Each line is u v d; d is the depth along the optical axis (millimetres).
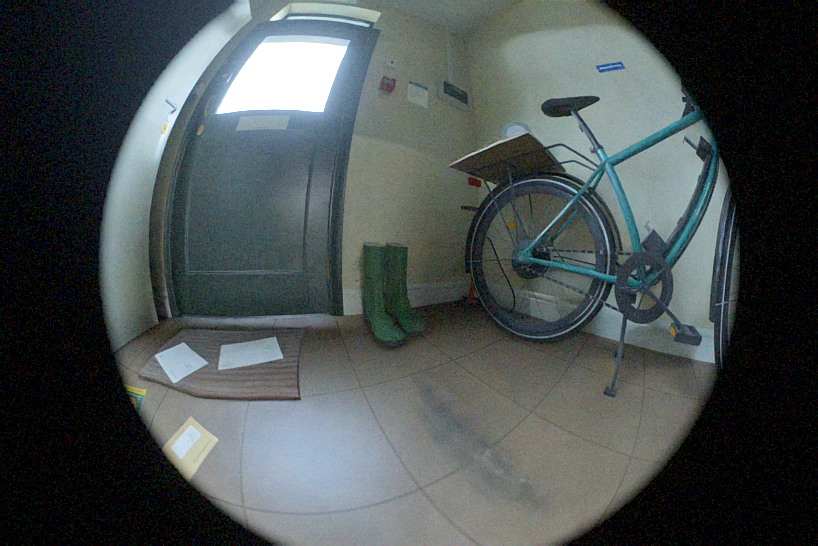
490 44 876
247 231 630
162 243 330
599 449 122
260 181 630
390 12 666
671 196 261
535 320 864
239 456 98
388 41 764
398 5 633
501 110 1007
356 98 764
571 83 522
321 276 832
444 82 971
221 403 190
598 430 170
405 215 1025
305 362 468
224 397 209
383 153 916
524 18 466
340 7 464
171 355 185
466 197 1239
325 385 390
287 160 681
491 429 276
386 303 914
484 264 1273
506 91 927
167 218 333
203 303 506
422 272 1118
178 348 236
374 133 872
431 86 1001
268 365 394
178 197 368
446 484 157
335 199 815
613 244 379
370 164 890
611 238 382
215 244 542
